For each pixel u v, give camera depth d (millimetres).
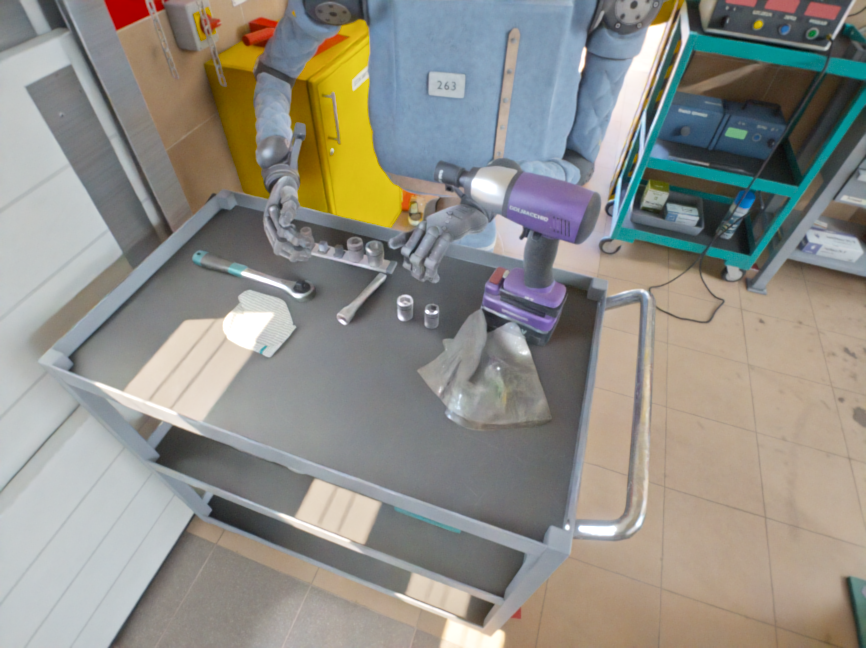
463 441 657
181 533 1324
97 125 818
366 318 800
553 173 897
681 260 2165
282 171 835
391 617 1222
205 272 865
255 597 1244
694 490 1459
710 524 1391
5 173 698
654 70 1925
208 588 1255
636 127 2113
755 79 1829
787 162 1807
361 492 613
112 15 1030
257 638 1183
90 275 887
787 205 1698
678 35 1758
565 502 604
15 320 771
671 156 1771
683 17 1607
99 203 863
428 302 827
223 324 785
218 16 1322
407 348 760
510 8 739
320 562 1151
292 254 779
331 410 684
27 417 835
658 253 2193
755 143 1774
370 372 729
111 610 1112
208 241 922
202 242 919
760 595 1265
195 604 1229
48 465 851
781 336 1878
